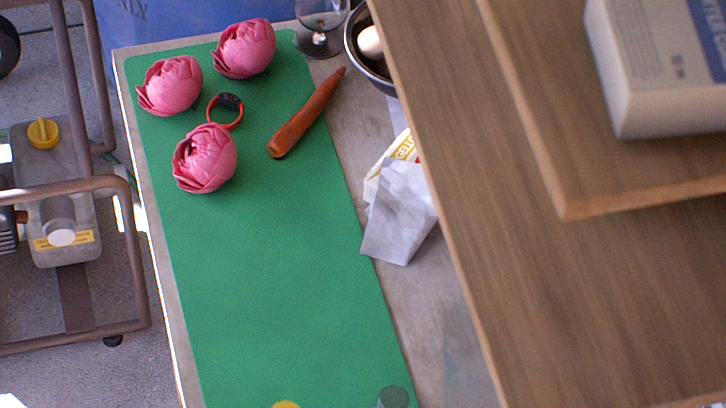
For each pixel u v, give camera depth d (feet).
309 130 6.666
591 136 3.595
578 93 3.666
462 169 4.851
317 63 6.888
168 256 6.306
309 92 6.783
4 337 9.425
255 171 6.540
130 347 9.401
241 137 6.639
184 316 6.138
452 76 5.060
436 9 5.222
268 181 6.512
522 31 3.772
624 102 3.499
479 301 4.582
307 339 6.089
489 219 4.746
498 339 4.510
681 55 3.519
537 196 4.798
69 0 10.959
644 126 3.555
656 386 4.433
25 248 9.787
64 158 9.075
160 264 6.284
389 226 6.256
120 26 9.442
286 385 5.974
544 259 4.668
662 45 3.534
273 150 6.518
